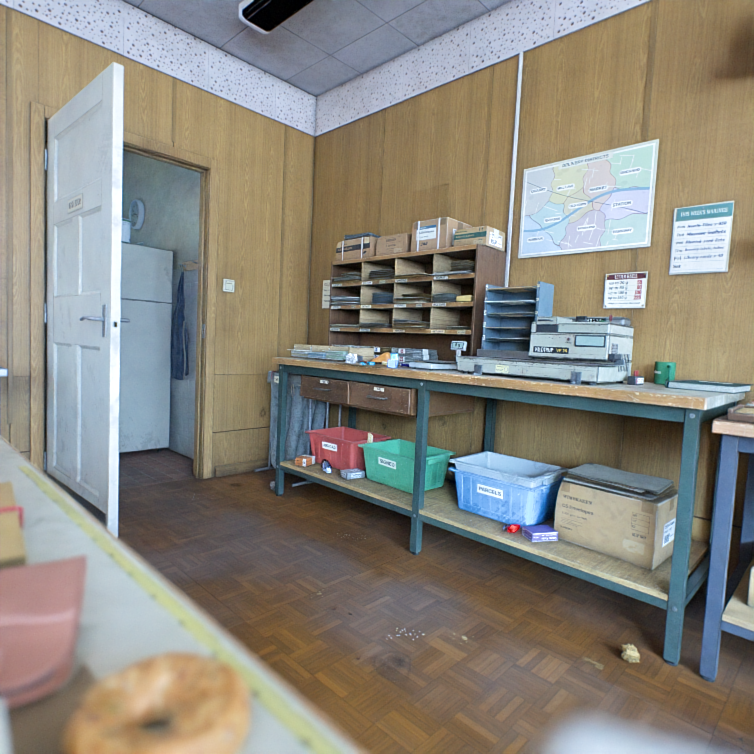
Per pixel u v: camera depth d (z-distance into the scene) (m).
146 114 2.927
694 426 1.515
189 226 3.865
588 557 1.838
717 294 2.023
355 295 3.411
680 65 2.101
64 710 0.275
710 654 1.496
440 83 2.957
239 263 3.437
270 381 3.488
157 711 0.265
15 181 2.509
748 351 1.954
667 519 1.816
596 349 1.875
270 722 0.275
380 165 3.321
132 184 4.668
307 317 3.895
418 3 2.685
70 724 0.236
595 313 2.362
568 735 0.084
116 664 0.316
